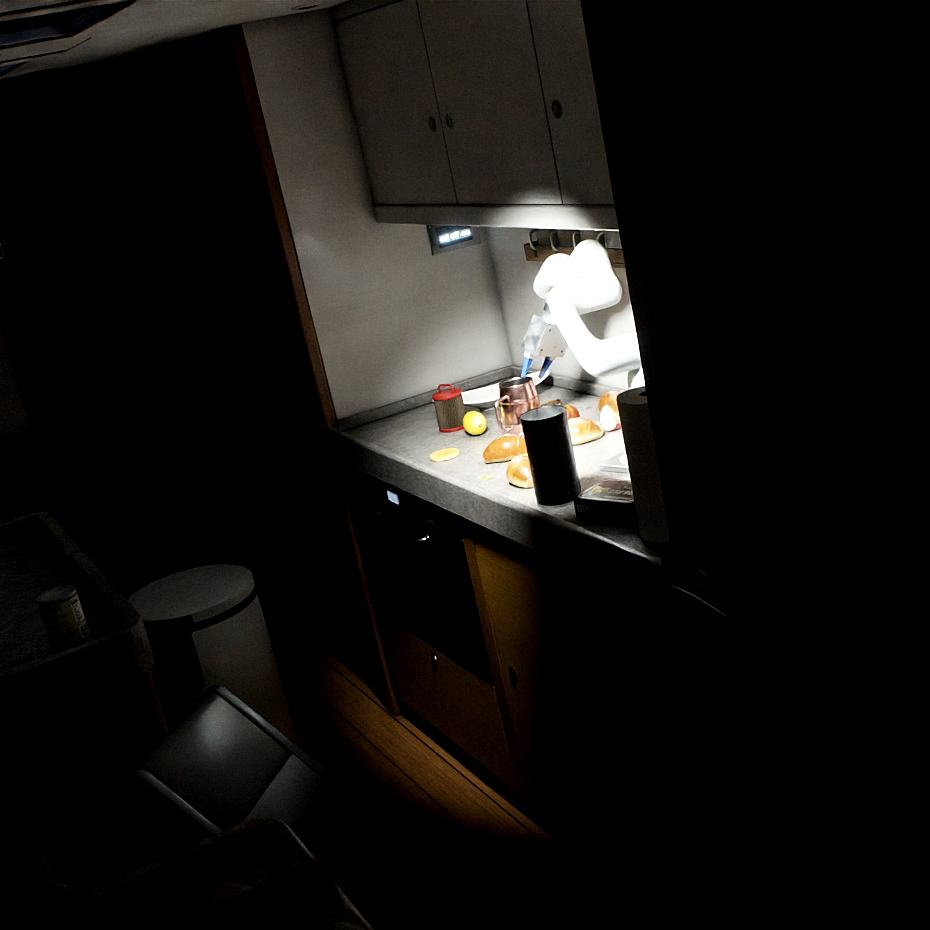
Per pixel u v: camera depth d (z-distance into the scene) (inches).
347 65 140.11
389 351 149.67
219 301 170.87
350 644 173.20
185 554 209.12
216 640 130.34
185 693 131.14
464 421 135.17
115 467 272.67
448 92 122.14
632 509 102.18
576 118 104.70
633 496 98.84
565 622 109.07
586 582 103.40
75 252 302.16
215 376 184.71
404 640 147.54
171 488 248.44
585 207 107.43
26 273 299.84
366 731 156.14
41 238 298.42
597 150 103.50
